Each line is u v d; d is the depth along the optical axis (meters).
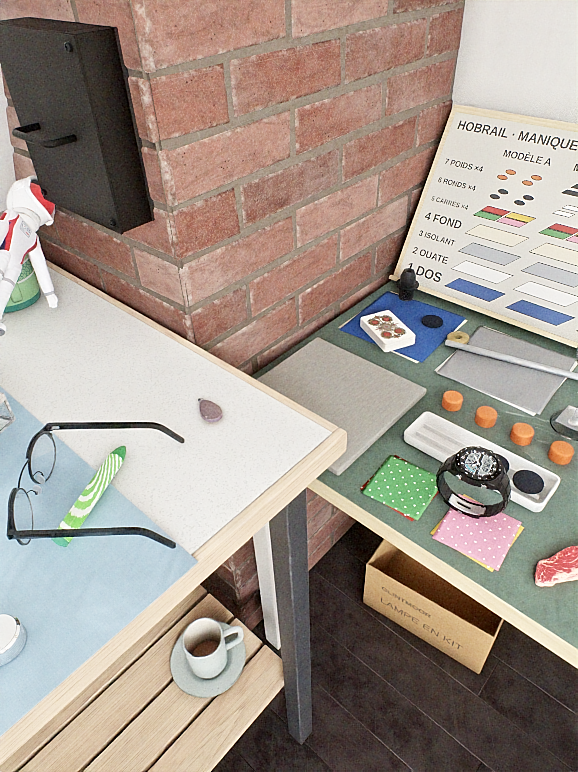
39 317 0.800
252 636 1.072
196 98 0.614
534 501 0.664
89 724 0.963
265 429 0.608
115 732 0.952
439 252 1.018
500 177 0.943
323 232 0.888
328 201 0.865
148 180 0.648
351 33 0.754
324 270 0.936
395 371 0.868
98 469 0.547
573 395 0.811
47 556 0.492
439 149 1.004
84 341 0.749
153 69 0.560
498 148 0.942
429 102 0.967
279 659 1.037
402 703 1.202
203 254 0.721
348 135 0.840
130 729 0.955
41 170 0.712
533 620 0.558
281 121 0.724
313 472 0.579
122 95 0.586
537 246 0.916
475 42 0.942
